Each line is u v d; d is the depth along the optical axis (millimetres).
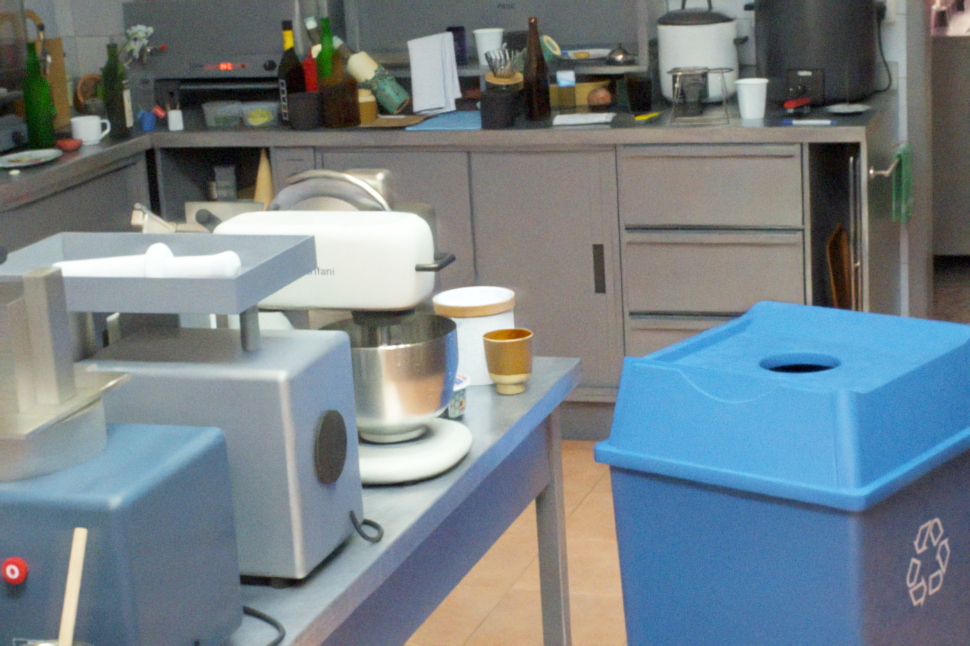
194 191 6169
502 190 5675
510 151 5639
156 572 2088
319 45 5991
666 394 3355
